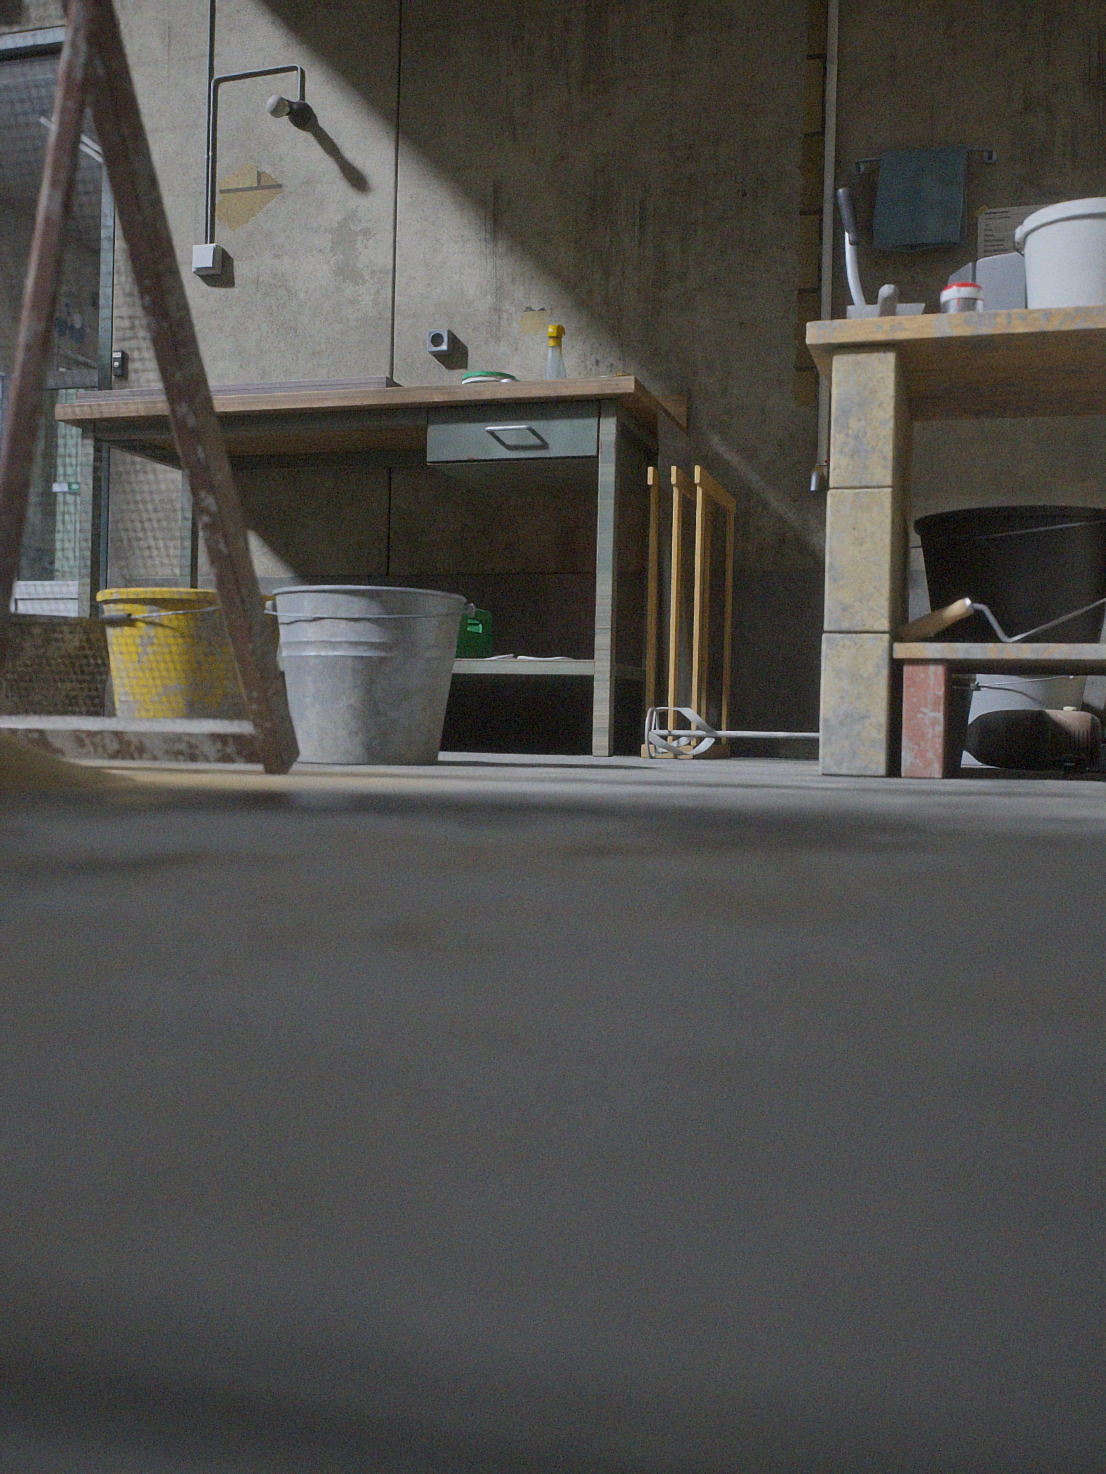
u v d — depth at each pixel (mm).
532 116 3924
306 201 4120
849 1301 158
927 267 3621
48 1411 144
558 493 3766
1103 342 2113
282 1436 140
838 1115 235
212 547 1555
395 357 4039
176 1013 305
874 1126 229
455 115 3989
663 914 489
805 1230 181
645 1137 220
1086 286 2100
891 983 363
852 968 384
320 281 4106
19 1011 303
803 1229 181
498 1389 139
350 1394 142
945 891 582
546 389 3263
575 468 3399
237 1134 217
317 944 405
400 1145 213
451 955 391
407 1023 300
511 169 3941
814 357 2234
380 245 4053
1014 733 2918
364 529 4065
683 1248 173
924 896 562
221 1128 220
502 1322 150
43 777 1316
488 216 3960
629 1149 214
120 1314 152
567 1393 138
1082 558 2289
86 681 2437
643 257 3833
